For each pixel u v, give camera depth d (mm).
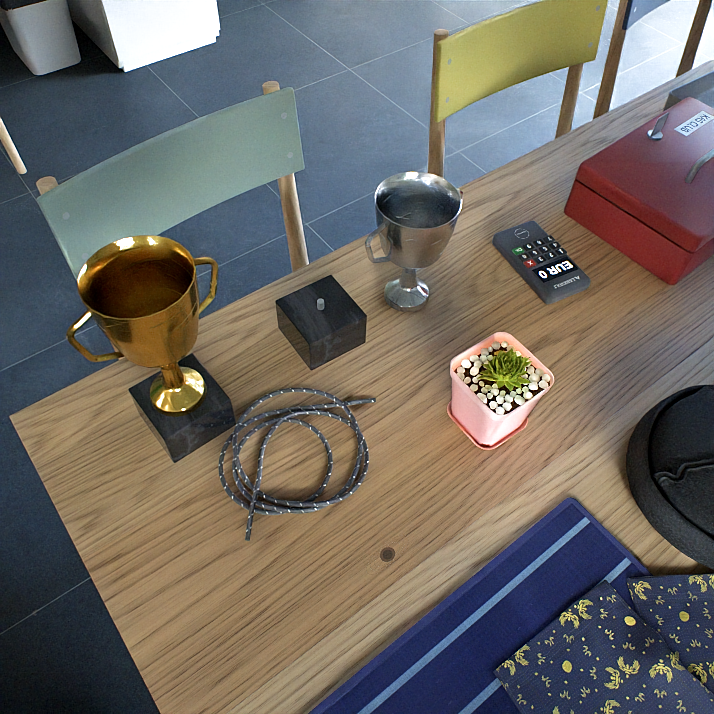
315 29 2659
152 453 676
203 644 568
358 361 752
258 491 645
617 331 788
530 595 596
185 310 524
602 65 2550
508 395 629
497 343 674
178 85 2397
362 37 2631
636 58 2586
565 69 2526
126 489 652
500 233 855
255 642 570
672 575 610
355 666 561
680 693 540
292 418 699
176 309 512
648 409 723
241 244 1918
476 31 1084
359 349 762
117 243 546
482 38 1103
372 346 765
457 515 644
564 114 1353
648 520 640
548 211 913
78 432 688
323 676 556
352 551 620
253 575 605
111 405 709
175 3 2368
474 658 563
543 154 989
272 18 2703
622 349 772
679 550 627
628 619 583
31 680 1223
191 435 655
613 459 685
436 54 1060
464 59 1101
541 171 965
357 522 637
